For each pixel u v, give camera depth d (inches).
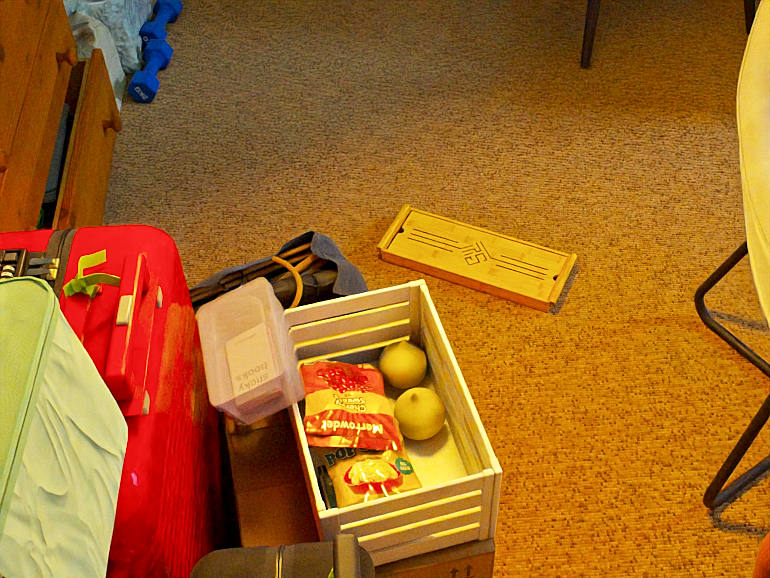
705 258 80.40
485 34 103.34
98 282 41.87
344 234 83.12
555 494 65.70
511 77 98.02
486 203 85.43
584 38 97.20
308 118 94.11
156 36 100.59
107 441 33.74
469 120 93.42
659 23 104.13
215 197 86.63
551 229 83.06
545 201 85.46
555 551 62.88
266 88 97.54
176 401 45.61
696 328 75.33
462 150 90.40
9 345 29.94
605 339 74.76
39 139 71.70
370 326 55.42
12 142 66.08
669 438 68.56
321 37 103.53
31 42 71.74
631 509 64.83
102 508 32.14
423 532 47.84
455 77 98.20
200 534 49.57
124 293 41.20
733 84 96.53
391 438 50.28
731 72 97.90
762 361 72.10
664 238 82.07
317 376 52.65
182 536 44.88
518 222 83.72
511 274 77.97
